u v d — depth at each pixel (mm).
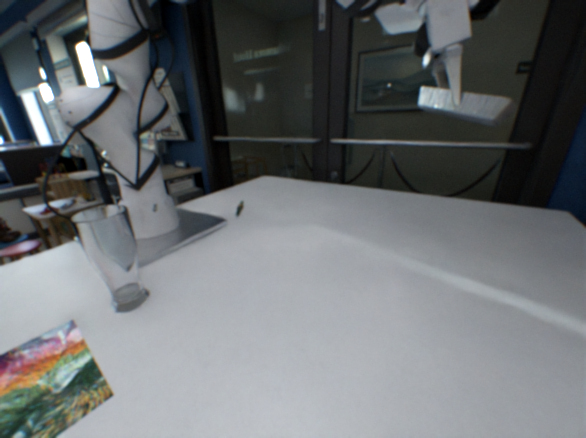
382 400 296
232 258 608
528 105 934
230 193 1135
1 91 3396
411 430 266
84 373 337
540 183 931
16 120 3571
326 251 627
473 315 415
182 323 418
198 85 1644
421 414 280
